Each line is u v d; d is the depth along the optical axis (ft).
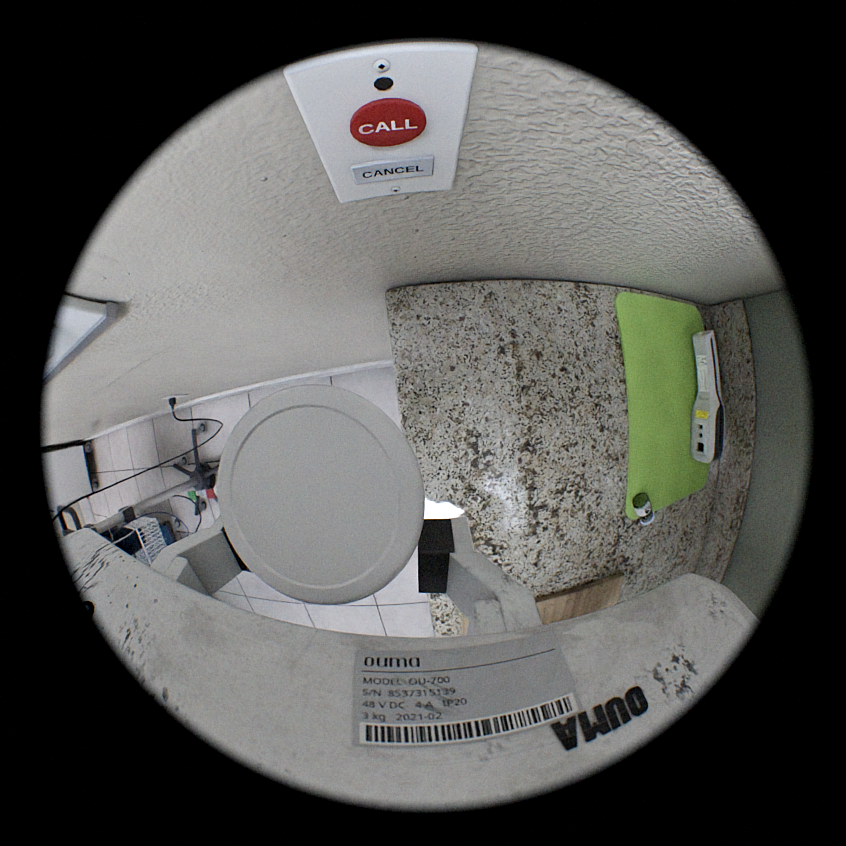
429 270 0.992
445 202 0.548
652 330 1.115
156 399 2.398
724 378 1.125
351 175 0.378
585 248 0.779
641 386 1.144
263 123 0.180
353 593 0.201
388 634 4.570
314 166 0.337
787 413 0.609
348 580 0.204
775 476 0.698
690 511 1.256
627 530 1.239
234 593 4.439
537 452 1.175
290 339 1.679
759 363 0.794
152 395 2.072
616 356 1.140
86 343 0.404
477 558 0.227
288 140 0.242
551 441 1.172
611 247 0.733
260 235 0.518
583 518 1.217
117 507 4.187
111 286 0.332
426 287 1.093
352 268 0.872
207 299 0.746
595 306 1.113
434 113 0.232
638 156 0.248
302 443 0.218
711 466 1.230
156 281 0.463
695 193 0.272
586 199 0.477
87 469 3.596
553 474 1.188
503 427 1.160
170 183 0.195
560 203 0.522
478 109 0.230
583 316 1.117
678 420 1.170
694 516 1.264
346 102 0.183
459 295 1.099
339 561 0.206
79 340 0.369
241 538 0.200
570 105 0.181
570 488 1.198
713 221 0.336
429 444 1.159
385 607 4.488
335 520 0.211
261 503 0.208
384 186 0.436
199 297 0.703
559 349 1.131
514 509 1.199
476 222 0.654
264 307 1.023
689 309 1.103
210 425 4.067
